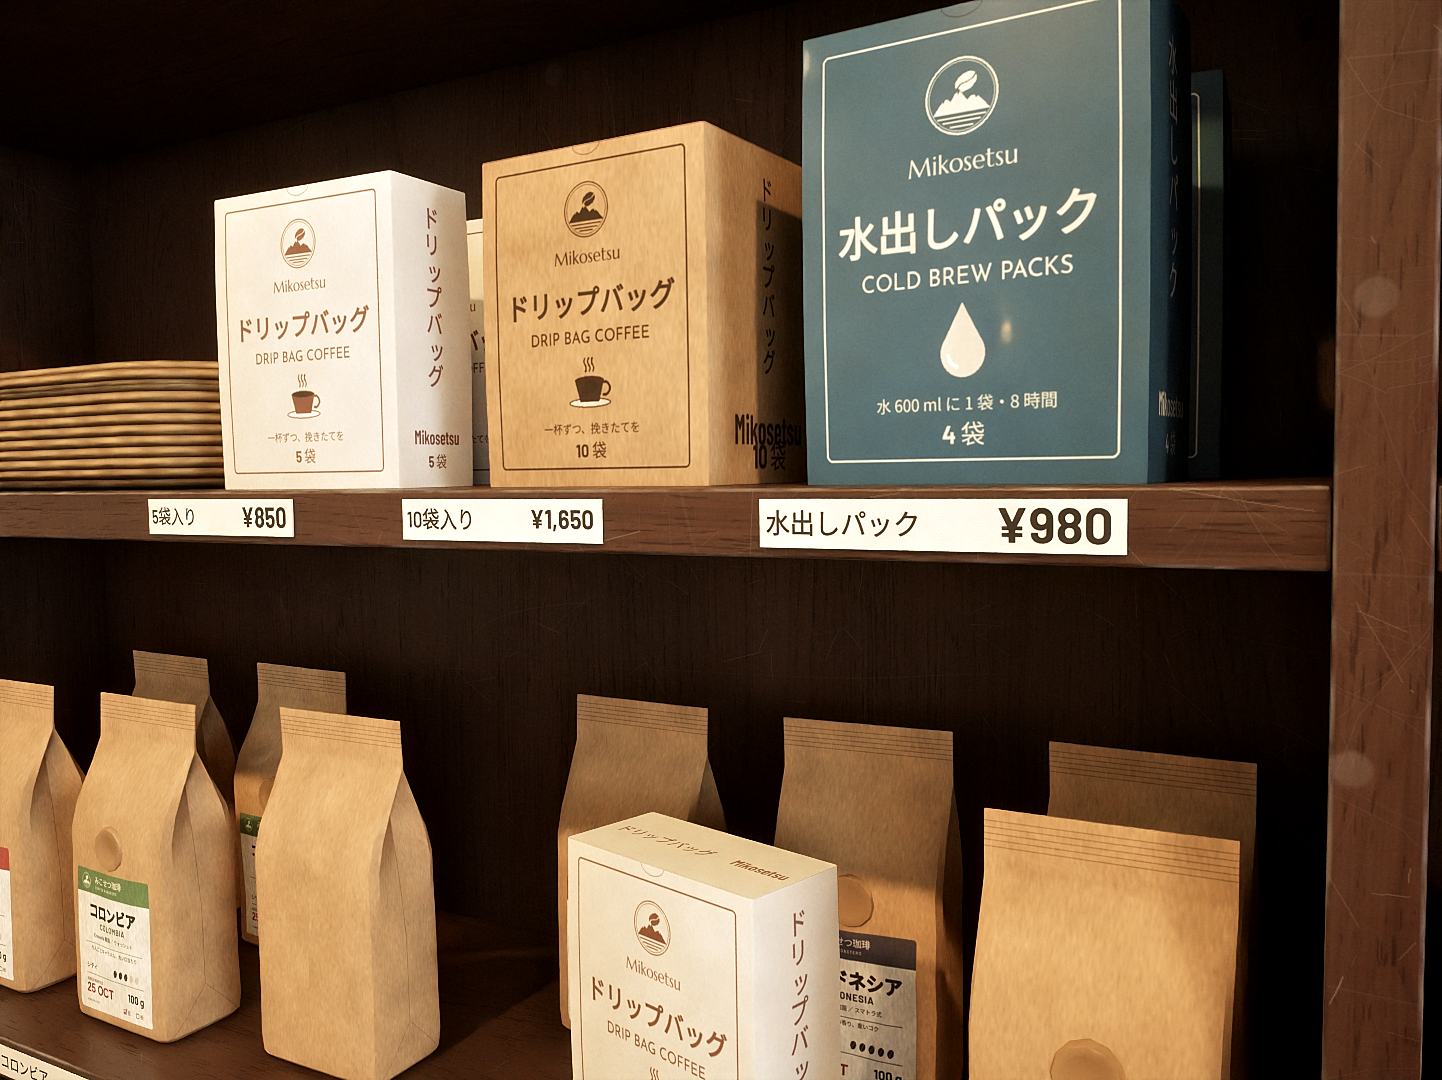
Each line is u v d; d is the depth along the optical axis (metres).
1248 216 0.509
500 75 0.702
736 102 0.626
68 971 0.663
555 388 0.463
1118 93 0.339
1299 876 0.515
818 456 0.400
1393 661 0.282
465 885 0.754
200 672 0.746
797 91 0.609
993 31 0.358
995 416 0.365
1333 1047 0.293
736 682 0.648
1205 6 0.513
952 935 0.521
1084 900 0.379
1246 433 0.515
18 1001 0.637
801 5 0.605
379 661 0.779
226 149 0.822
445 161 0.726
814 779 0.538
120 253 0.886
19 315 0.856
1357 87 0.278
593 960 0.483
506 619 0.724
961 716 0.586
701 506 0.376
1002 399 0.364
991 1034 0.375
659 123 0.650
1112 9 0.339
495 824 0.739
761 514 0.364
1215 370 0.433
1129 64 0.337
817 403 0.398
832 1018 0.452
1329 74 0.491
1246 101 0.507
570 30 0.641
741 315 0.447
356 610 0.787
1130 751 0.472
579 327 0.455
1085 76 0.344
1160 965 0.360
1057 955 0.374
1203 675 0.530
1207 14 0.512
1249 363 0.513
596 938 0.481
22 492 0.559
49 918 0.652
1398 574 0.280
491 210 0.475
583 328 0.454
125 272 0.884
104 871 0.598
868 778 0.528
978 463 0.369
